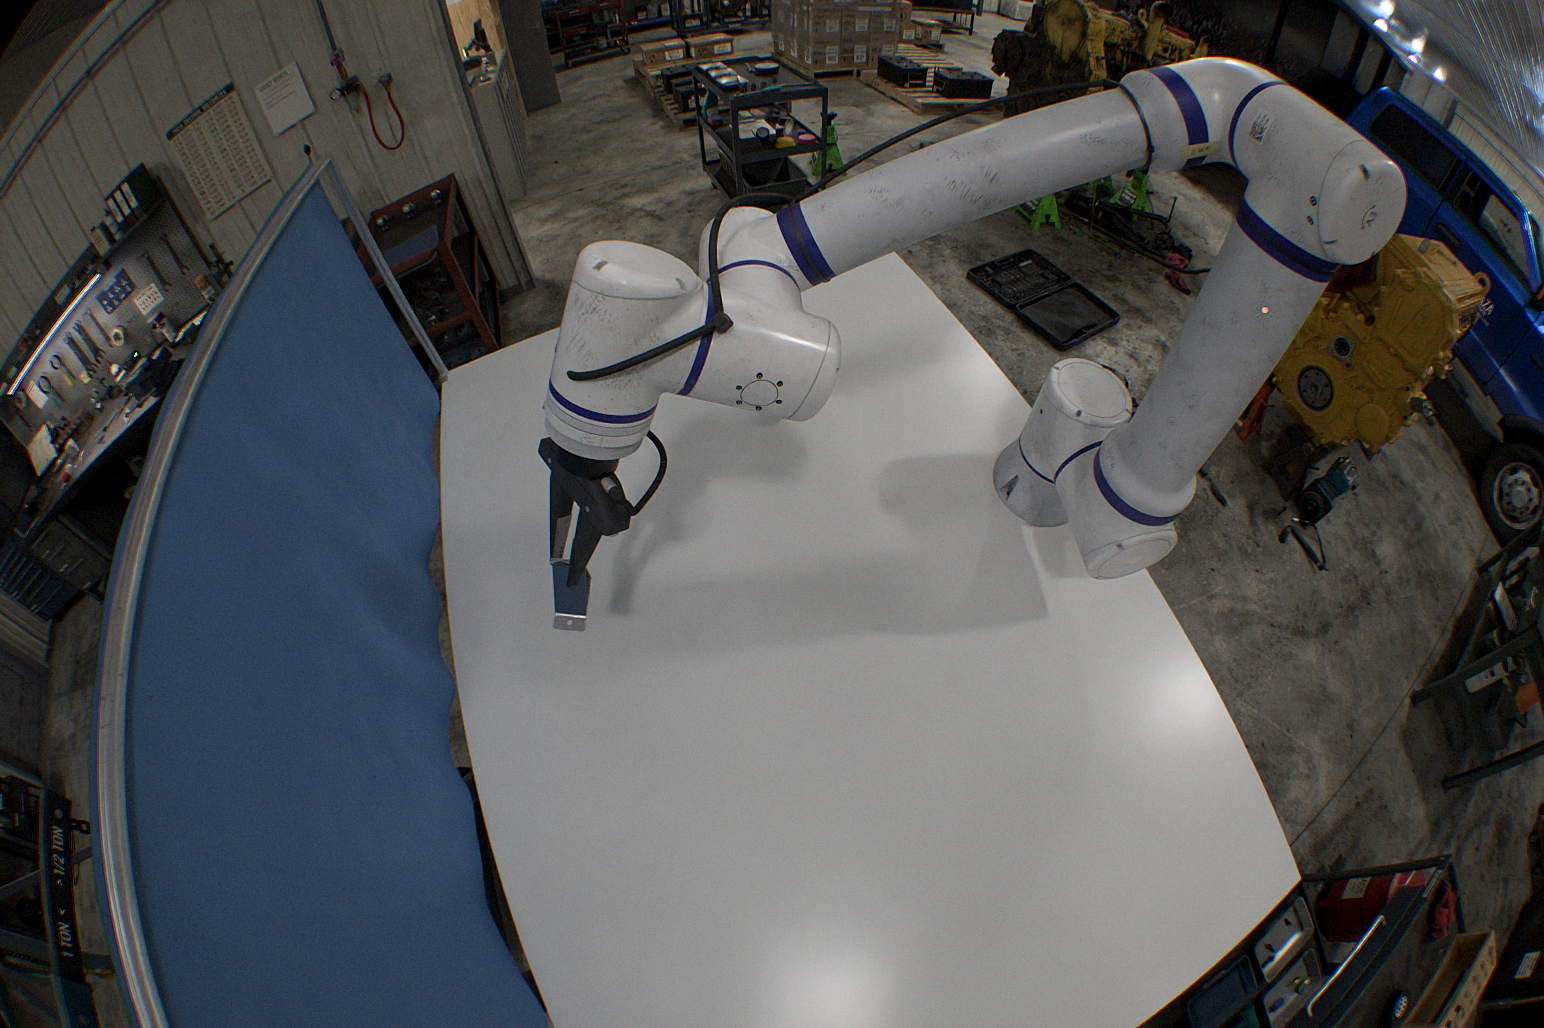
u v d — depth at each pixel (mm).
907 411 1181
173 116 868
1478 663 1158
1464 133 2300
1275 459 2122
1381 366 1385
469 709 868
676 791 815
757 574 998
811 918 719
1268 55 2288
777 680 905
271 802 366
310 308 674
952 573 996
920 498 1074
